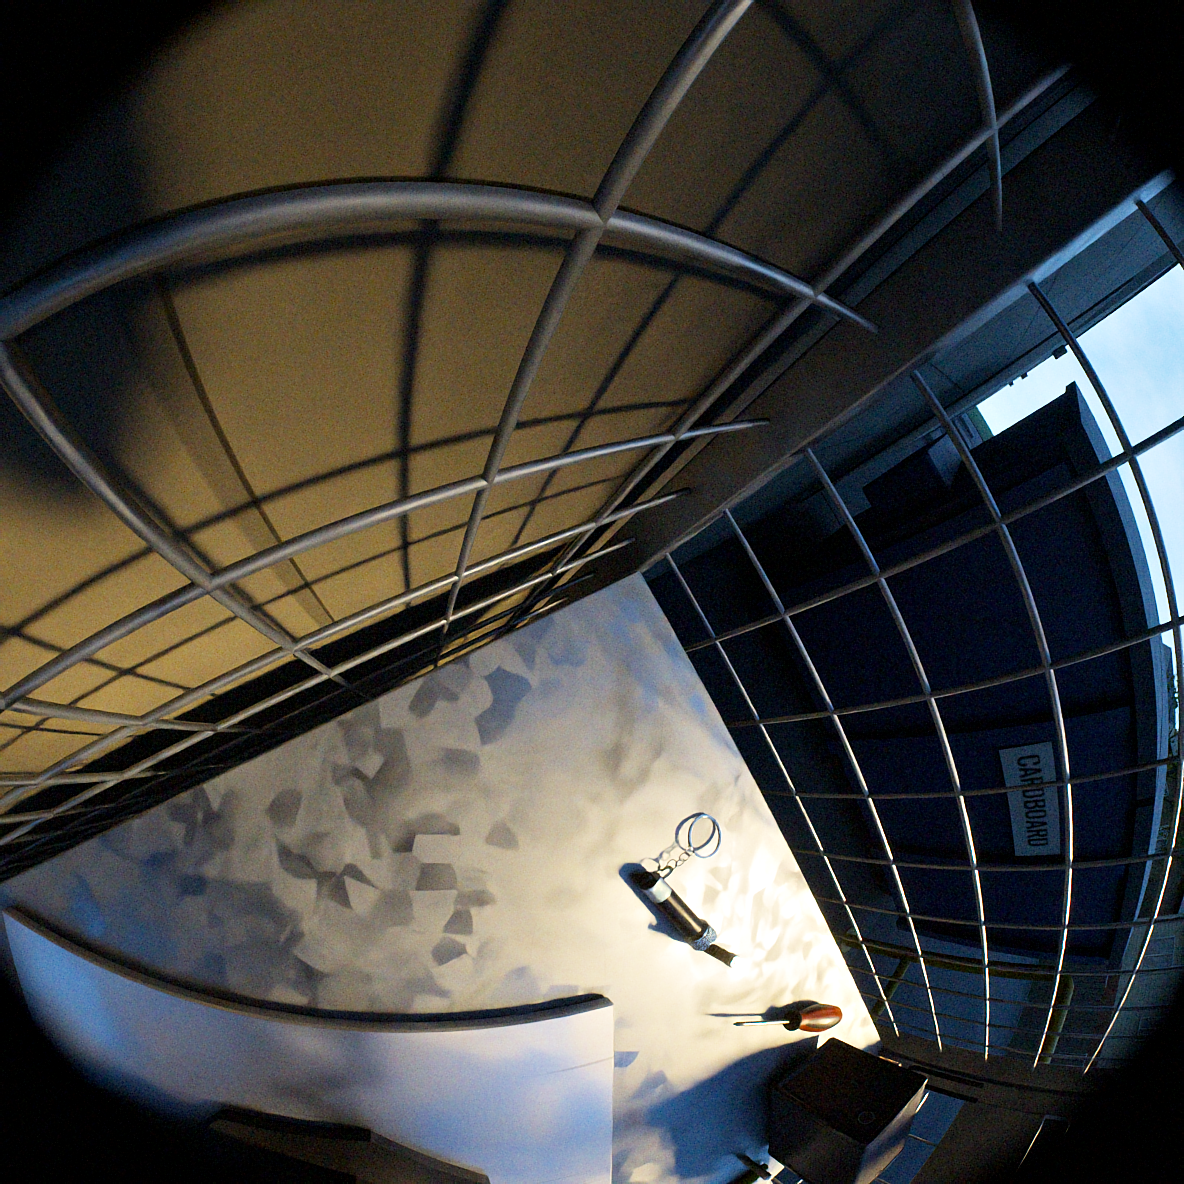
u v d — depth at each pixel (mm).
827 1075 140
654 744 223
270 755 137
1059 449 424
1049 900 530
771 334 79
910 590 843
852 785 1226
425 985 125
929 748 879
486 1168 68
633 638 241
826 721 1247
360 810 148
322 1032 86
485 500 91
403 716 172
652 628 249
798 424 142
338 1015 99
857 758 1172
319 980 104
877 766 1103
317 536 64
